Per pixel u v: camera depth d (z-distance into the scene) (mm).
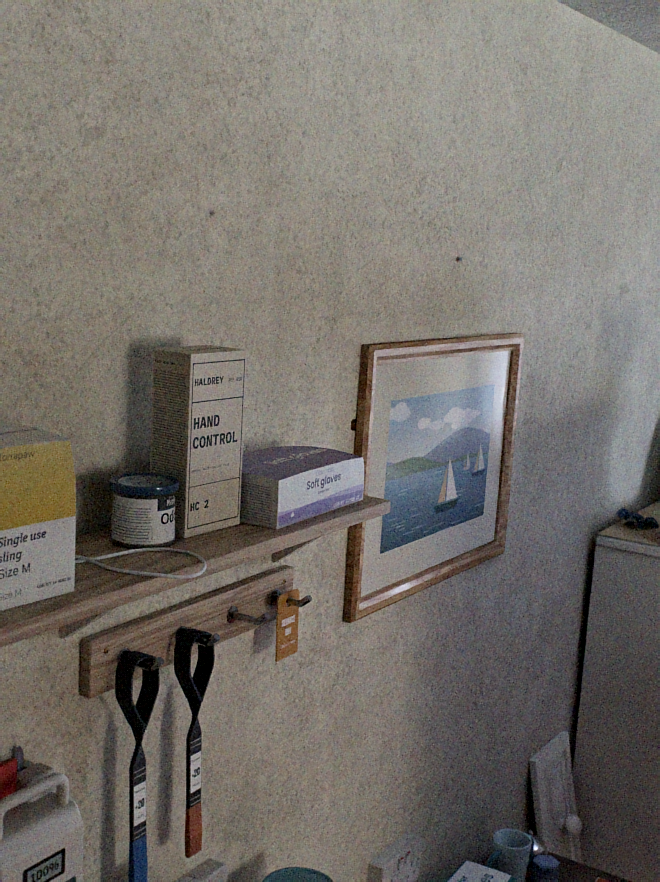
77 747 1351
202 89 1368
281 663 1699
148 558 1224
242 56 1422
